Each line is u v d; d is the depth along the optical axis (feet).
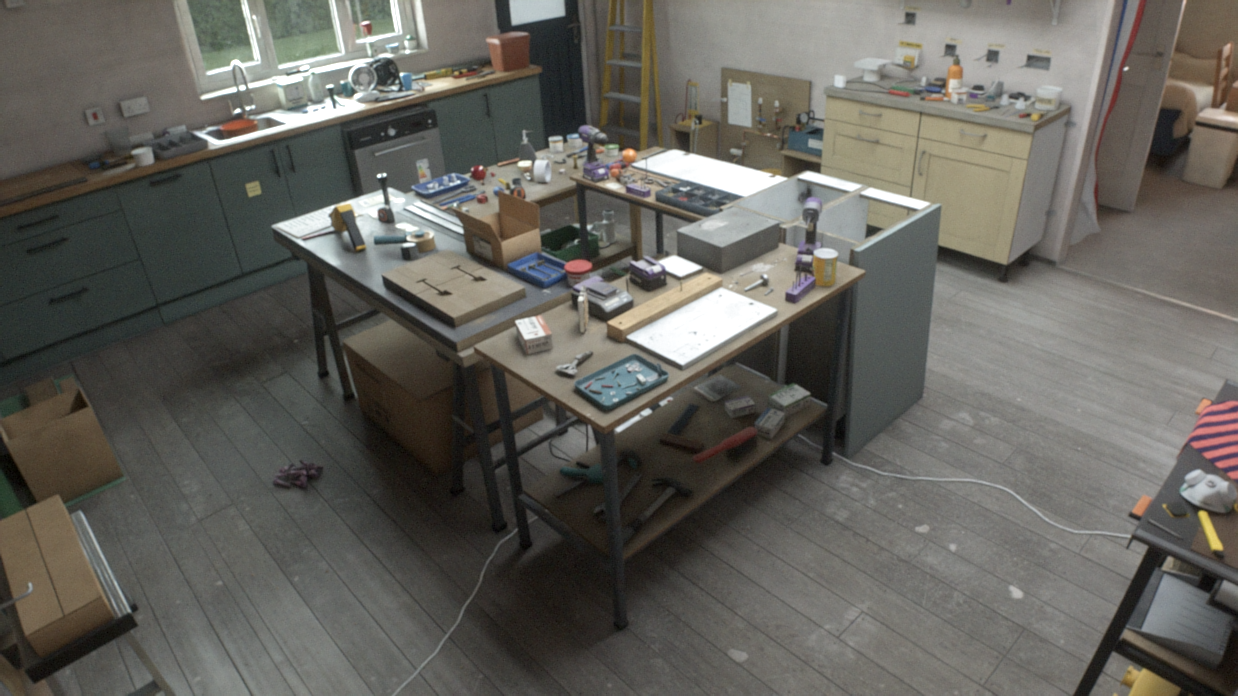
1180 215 16.046
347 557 8.968
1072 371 11.313
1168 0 14.154
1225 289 13.172
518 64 17.516
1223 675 5.345
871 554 8.546
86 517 9.763
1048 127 12.493
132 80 13.956
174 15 14.040
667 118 20.225
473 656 7.707
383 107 15.481
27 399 12.319
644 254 15.672
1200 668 5.418
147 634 8.090
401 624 8.095
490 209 11.706
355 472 10.301
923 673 7.211
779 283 8.369
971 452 9.906
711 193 10.775
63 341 13.173
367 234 10.494
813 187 10.929
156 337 13.921
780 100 17.324
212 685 7.514
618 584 7.539
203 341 13.674
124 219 13.062
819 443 10.265
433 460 9.978
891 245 9.045
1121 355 11.590
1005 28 13.212
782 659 7.469
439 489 9.919
